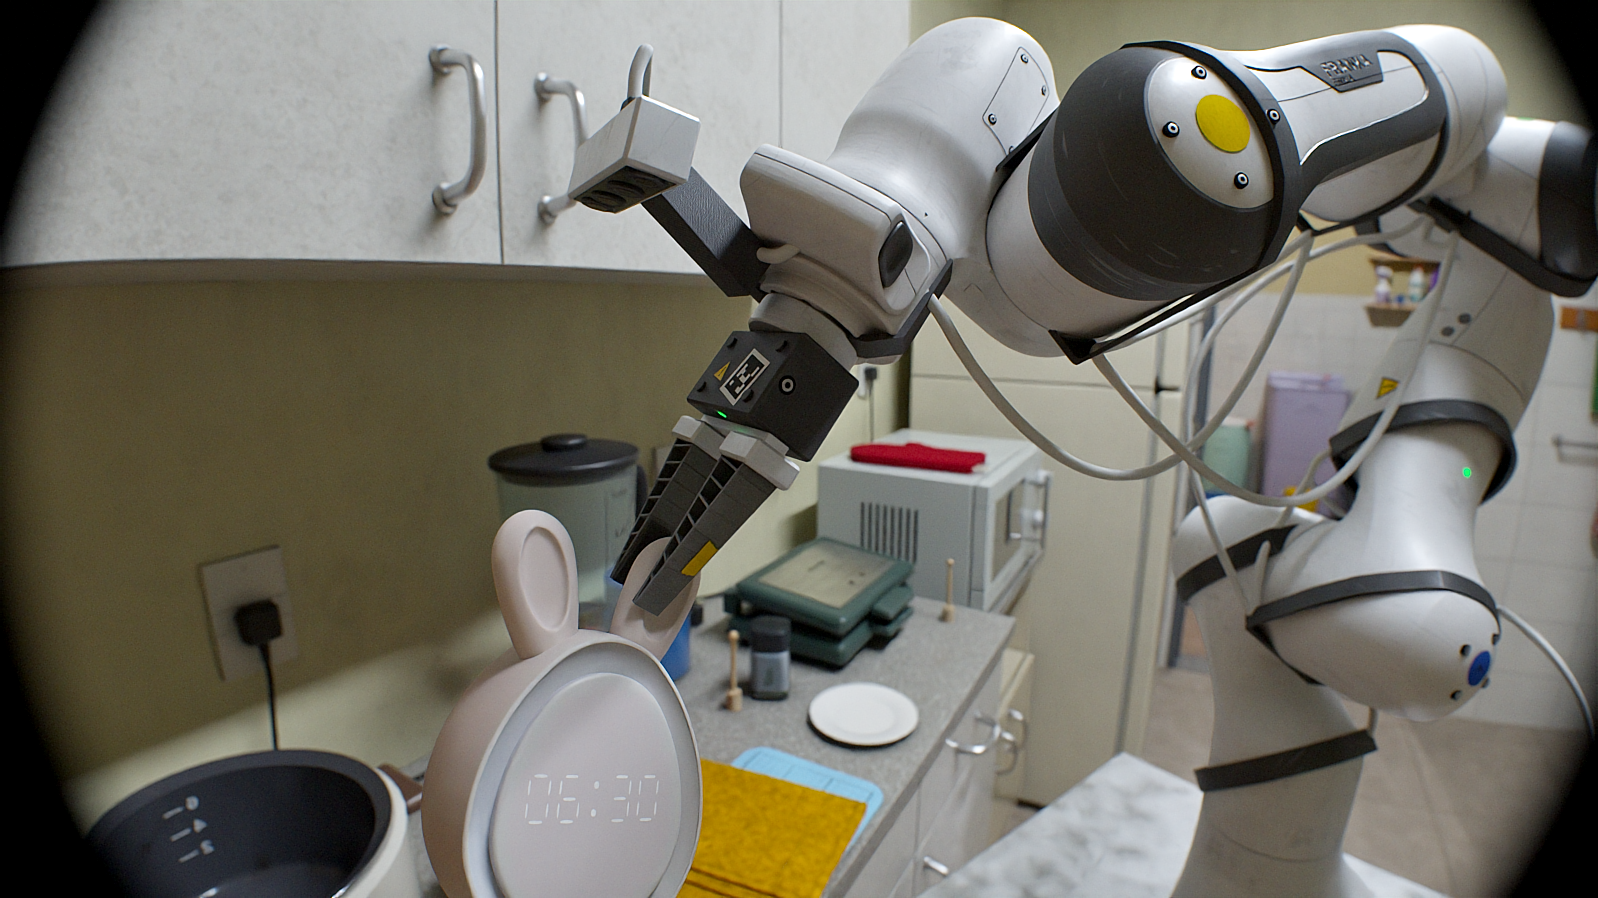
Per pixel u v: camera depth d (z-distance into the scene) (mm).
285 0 374
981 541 1317
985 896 640
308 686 713
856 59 996
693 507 309
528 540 284
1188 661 2789
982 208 346
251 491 653
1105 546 1748
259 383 652
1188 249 254
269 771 535
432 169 476
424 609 833
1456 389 454
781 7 824
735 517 303
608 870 257
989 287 357
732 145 768
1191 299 290
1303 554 471
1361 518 452
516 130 532
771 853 668
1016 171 326
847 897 722
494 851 235
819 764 836
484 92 456
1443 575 394
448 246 494
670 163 257
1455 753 2055
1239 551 511
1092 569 1771
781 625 974
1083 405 1722
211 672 626
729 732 899
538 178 555
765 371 309
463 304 845
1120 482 1708
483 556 902
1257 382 5123
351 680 756
